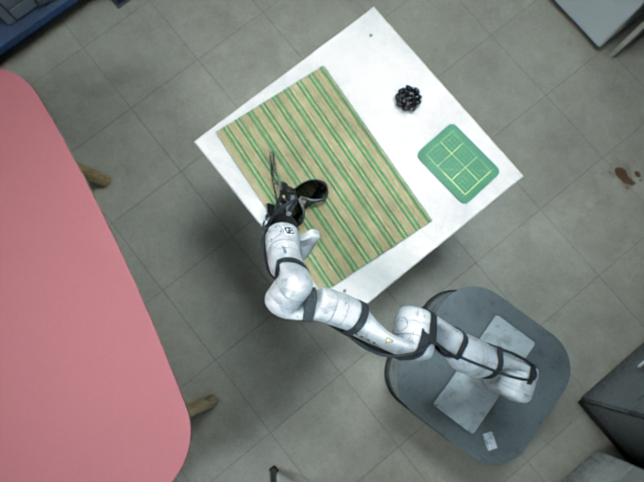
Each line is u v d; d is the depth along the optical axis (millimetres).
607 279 2079
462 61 2210
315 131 1407
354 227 1369
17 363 1299
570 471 1974
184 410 1284
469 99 2186
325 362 2030
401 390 1725
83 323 1314
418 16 2239
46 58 2208
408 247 1367
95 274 1331
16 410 1283
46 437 1274
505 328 1745
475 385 1718
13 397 1288
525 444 1701
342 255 1359
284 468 1974
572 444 1988
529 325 1756
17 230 1347
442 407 1708
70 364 1299
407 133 1412
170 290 2069
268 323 2051
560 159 2149
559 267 2085
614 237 2103
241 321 2052
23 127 1387
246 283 2074
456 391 1715
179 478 1968
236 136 1404
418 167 1399
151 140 2157
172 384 1293
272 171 1386
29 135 1384
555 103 2184
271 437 1990
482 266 2085
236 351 2035
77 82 2193
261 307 2060
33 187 1364
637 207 2121
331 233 1367
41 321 1314
